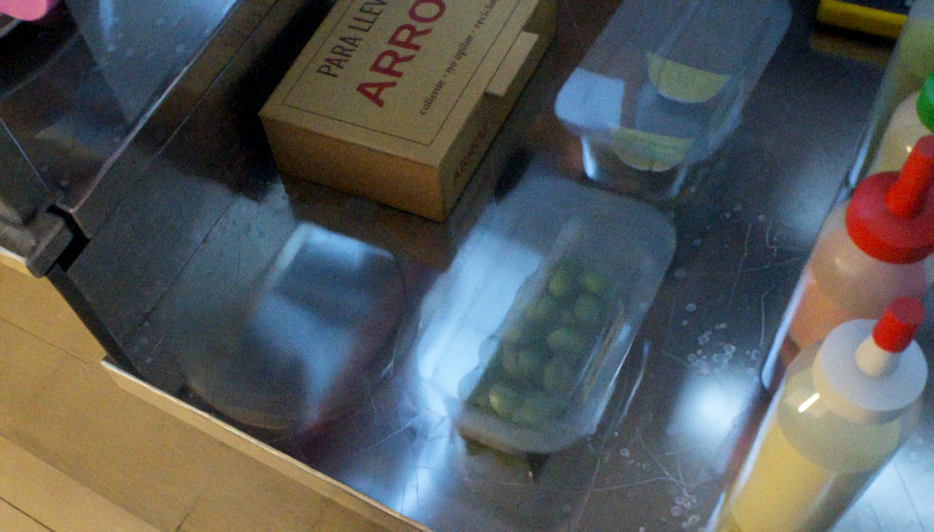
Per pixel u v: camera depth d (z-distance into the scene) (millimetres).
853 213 398
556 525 526
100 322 620
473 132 621
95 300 608
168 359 642
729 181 604
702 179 609
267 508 799
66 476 1661
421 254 634
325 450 582
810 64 632
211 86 620
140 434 844
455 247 630
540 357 545
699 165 615
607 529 519
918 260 392
